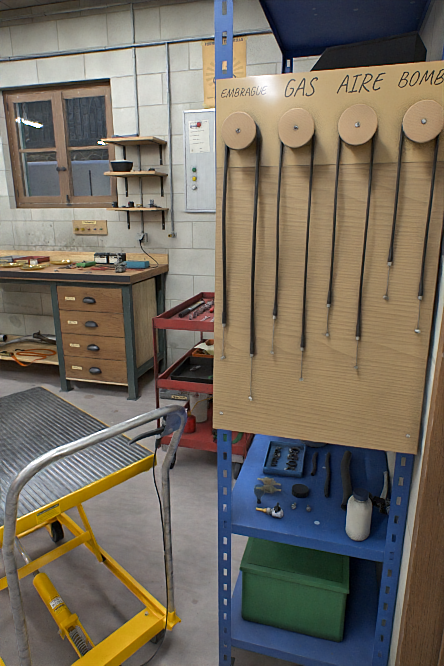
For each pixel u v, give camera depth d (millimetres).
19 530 963
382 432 901
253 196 883
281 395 945
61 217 3570
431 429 822
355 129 771
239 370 960
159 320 2037
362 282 849
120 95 3187
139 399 3111
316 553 1288
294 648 1212
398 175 795
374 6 1262
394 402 884
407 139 790
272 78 823
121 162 3110
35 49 3267
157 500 2025
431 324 889
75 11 3109
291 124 796
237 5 2837
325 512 1180
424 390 911
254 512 1181
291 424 951
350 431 919
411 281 834
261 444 1525
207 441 2143
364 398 898
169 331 3577
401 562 1036
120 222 3444
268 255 897
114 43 3104
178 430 1054
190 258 3367
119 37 3084
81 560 1678
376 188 821
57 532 1740
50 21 3184
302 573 1217
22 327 3961
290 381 934
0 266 3239
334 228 839
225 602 1496
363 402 900
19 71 3345
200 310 2299
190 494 2067
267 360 939
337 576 1207
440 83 755
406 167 801
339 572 1220
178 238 3351
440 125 735
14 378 3510
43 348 3608
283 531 1111
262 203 881
